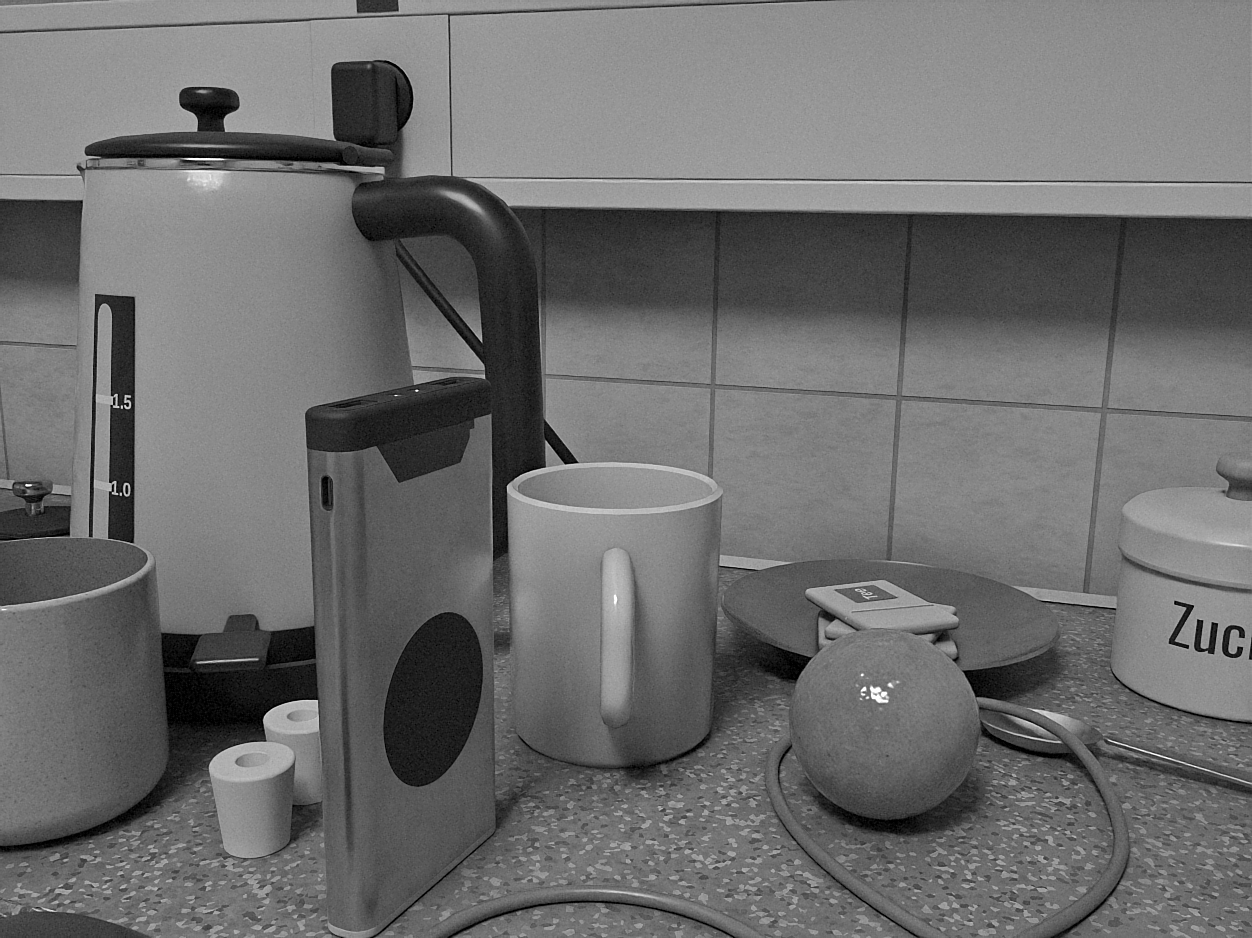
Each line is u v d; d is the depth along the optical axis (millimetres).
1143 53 511
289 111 646
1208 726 471
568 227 664
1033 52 525
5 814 361
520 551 427
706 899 349
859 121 553
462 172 621
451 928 328
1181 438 586
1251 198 508
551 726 430
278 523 464
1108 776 428
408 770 334
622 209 598
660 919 339
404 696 329
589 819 393
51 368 799
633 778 422
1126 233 575
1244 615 465
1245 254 561
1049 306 593
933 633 524
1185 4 503
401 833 334
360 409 300
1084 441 600
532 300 468
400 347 508
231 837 366
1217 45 502
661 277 653
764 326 640
